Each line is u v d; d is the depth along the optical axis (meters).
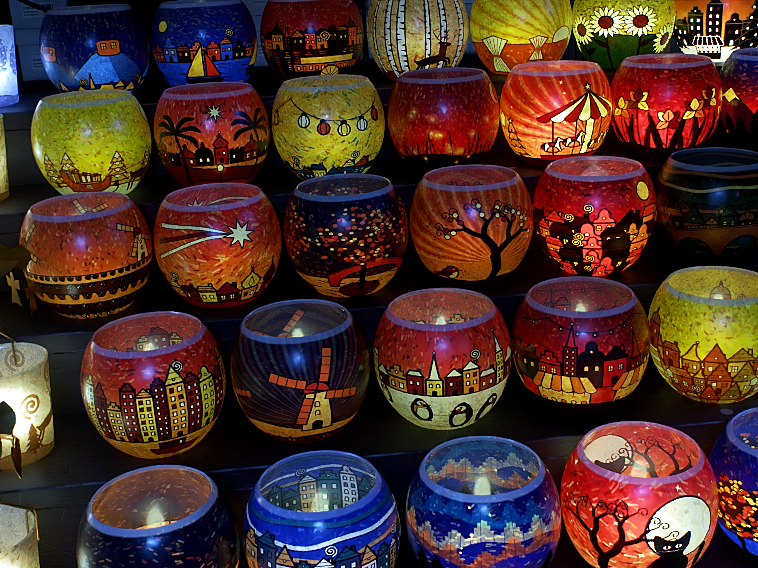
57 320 0.836
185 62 0.990
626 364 0.749
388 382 0.757
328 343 0.728
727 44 1.050
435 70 0.991
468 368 0.733
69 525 0.732
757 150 0.986
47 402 0.755
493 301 0.840
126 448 0.738
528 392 0.828
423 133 0.921
